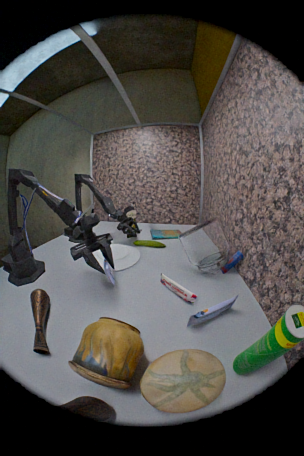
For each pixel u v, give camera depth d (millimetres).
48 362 72
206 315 208
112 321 159
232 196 499
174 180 1044
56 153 1263
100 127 1117
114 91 958
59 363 84
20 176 248
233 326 183
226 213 568
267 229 259
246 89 169
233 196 489
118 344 114
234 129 373
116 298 322
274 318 129
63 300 276
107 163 1106
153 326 230
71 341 154
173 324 232
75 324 206
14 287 241
